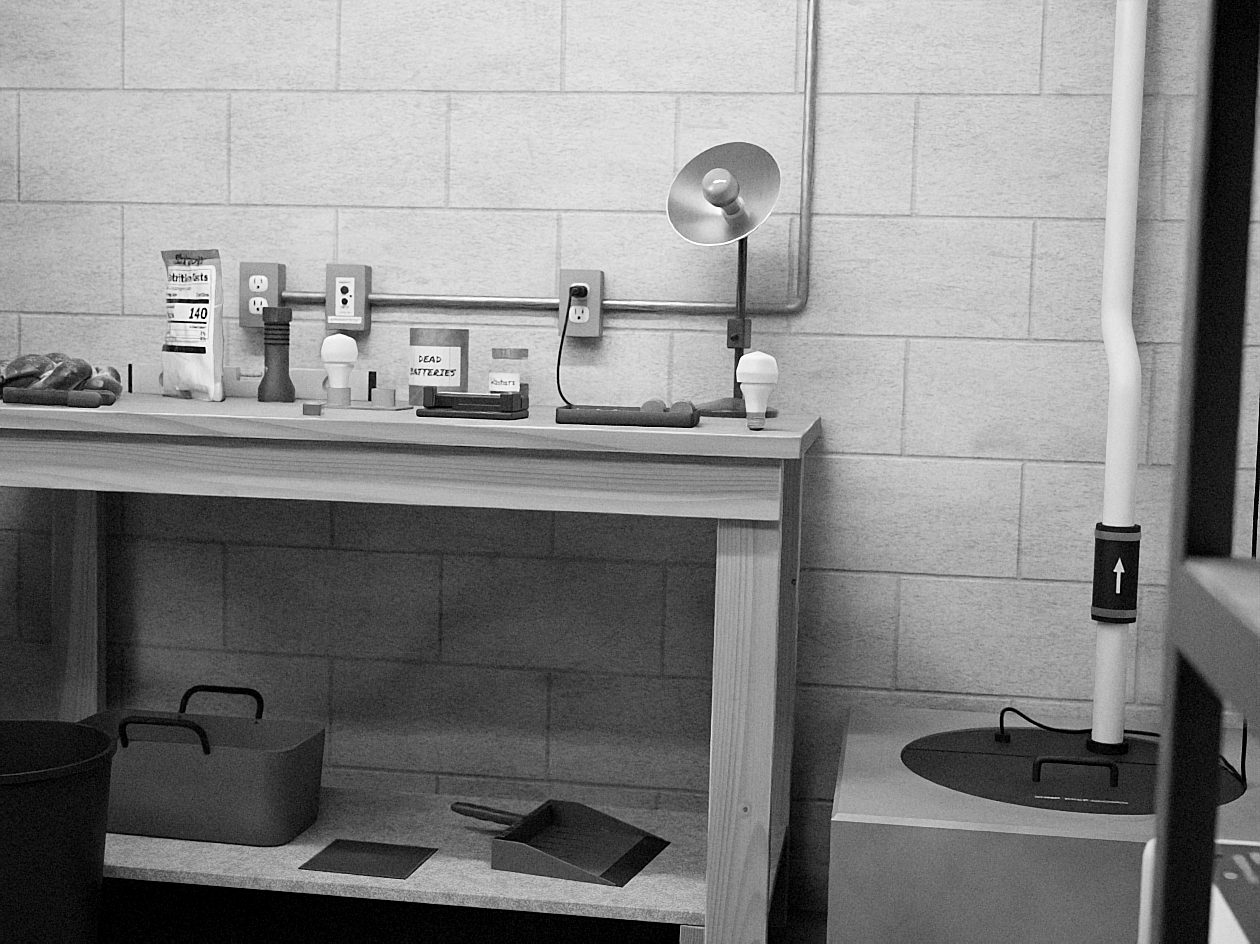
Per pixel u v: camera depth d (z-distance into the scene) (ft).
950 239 9.303
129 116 9.986
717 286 9.523
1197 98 3.076
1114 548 8.505
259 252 9.927
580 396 9.696
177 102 9.933
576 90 9.560
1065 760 8.032
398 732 10.028
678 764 9.778
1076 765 8.390
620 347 9.637
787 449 7.484
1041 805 7.655
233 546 10.097
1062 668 9.392
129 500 10.178
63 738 8.347
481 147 9.671
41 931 7.587
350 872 8.402
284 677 10.113
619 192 9.568
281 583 10.069
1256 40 3.081
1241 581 2.827
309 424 7.820
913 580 9.482
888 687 9.552
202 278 9.063
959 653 9.475
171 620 10.197
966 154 9.254
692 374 9.585
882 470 9.461
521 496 7.764
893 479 9.455
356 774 10.090
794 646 9.340
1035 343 9.276
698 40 9.431
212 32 9.866
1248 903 4.056
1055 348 9.261
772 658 7.704
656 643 9.741
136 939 9.032
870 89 9.306
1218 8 3.087
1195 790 3.204
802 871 9.713
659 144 9.511
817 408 9.490
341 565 10.001
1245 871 4.301
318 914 9.486
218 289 9.030
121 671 10.274
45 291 10.156
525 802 9.741
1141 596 9.295
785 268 9.456
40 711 10.378
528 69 9.593
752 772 7.761
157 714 9.492
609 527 9.730
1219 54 3.093
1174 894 3.226
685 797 9.787
